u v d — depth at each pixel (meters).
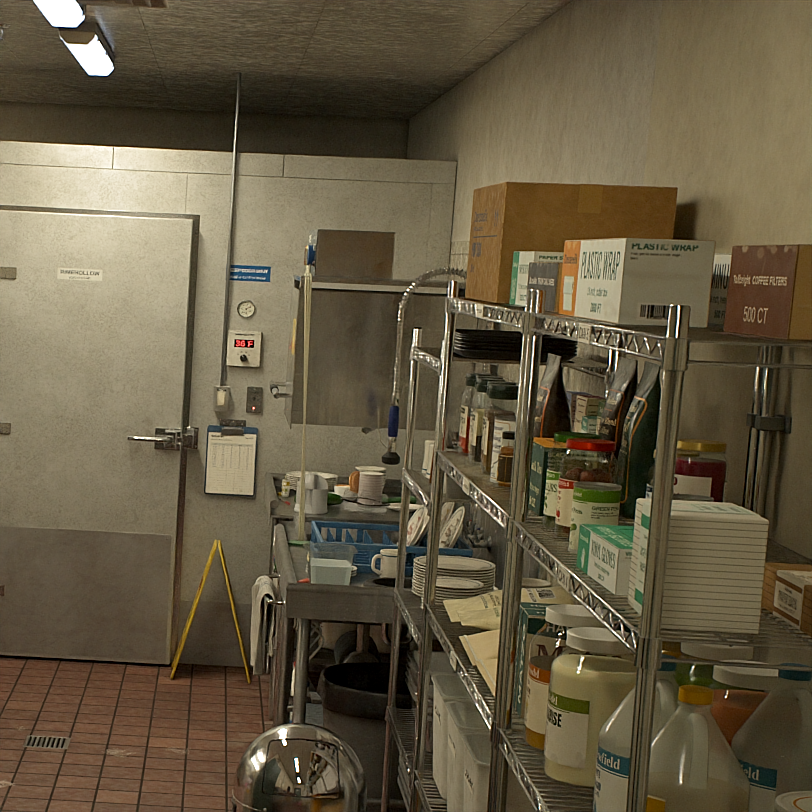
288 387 7.181
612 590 2.699
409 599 5.375
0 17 6.807
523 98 6.580
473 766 3.938
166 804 6.461
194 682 8.306
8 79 9.324
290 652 6.836
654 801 2.495
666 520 2.368
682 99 4.291
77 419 8.442
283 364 8.472
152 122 10.737
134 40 7.310
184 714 7.723
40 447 8.467
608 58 5.155
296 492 8.292
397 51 7.287
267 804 4.789
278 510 7.673
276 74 8.390
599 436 3.290
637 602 2.555
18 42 7.605
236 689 8.213
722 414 3.783
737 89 3.843
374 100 9.520
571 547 3.077
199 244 8.414
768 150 3.596
